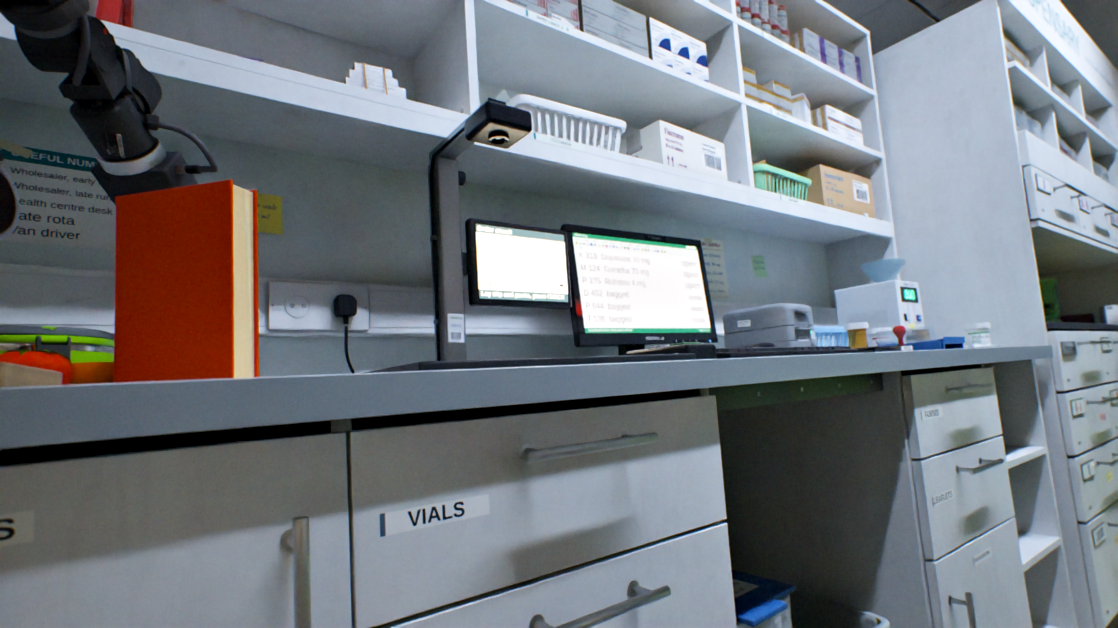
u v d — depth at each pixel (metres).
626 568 0.660
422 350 1.191
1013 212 1.785
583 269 1.224
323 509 0.475
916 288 1.849
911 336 1.784
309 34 1.132
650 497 0.696
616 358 0.732
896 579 1.173
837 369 0.946
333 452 0.485
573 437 0.638
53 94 0.848
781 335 1.410
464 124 0.929
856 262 2.129
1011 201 1.789
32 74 0.797
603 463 0.659
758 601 0.952
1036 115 2.131
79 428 0.371
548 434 0.618
